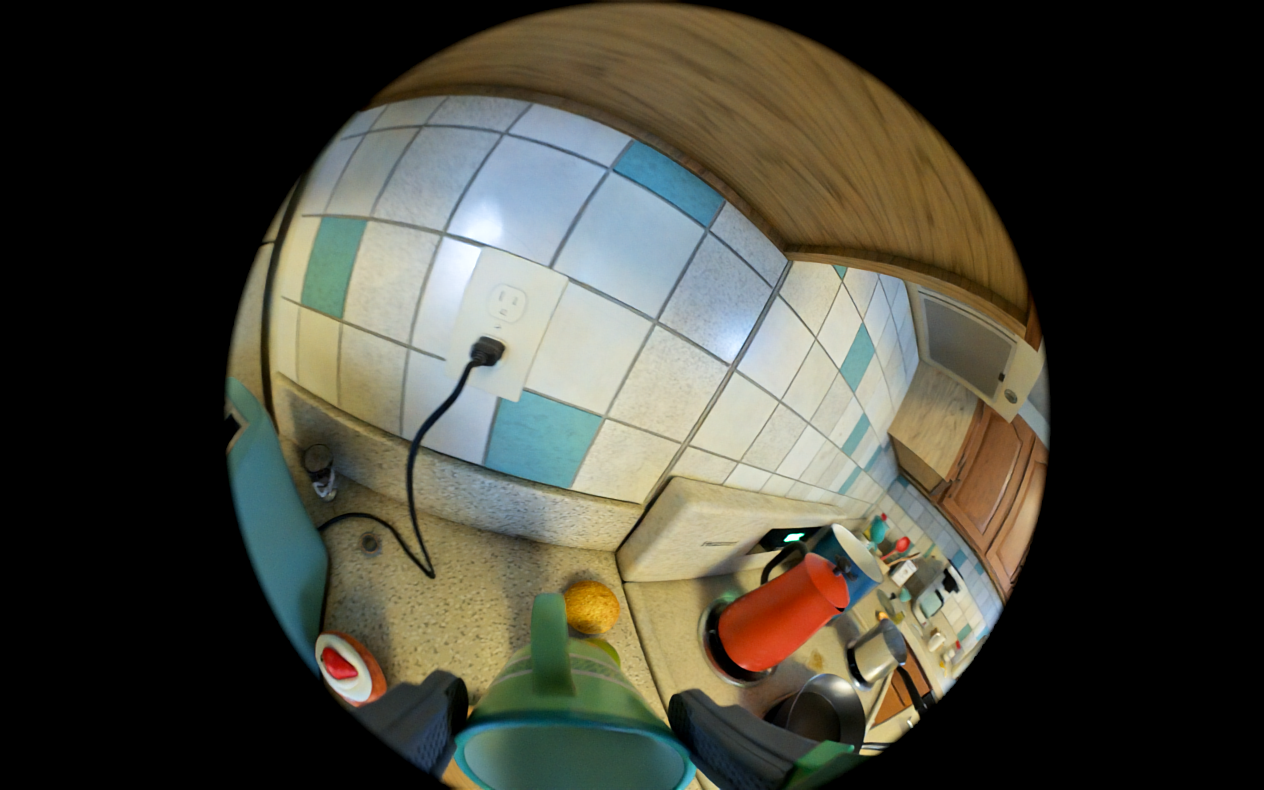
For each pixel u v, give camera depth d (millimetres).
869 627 357
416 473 217
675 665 234
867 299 295
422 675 83
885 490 1041
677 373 268
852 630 359
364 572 123
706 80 52
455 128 79
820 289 263
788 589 250
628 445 295
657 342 245
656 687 193
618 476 314
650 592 343
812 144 68
